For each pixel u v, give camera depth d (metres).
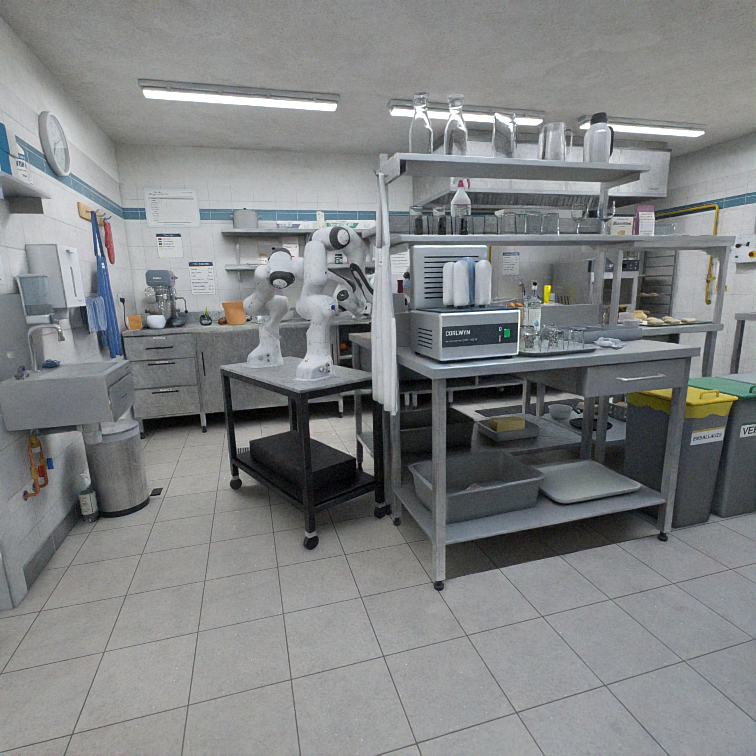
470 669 1.413
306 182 4.327
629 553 1.984
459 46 2.454
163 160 3.976
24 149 2.188
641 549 2.011
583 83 2.964
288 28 2.234
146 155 3.934
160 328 3.650
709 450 2.105
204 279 4.251
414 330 1.844
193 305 4.271
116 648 1.541
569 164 1.907
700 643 1.486
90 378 1.852
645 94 3.173
